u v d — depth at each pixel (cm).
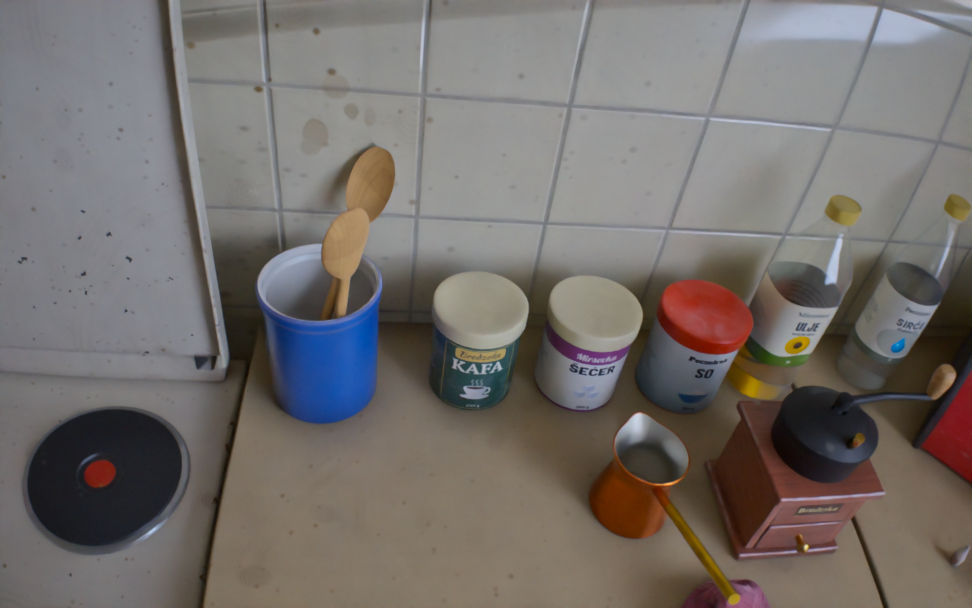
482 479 75.8
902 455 84.9
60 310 73.0
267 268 72.8
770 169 80.0
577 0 65.4
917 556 73.8
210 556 66.2
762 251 88.4
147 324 75.2
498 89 70.8
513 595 66.8
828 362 95.8
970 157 80.5
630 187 80.2
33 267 69.1
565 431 81.9
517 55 68.5
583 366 78.6
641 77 71.1
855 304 96.4
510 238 83.7
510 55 68.5
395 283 87.1
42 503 69.4
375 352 77.6
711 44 69.3
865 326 88.6
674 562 71.3
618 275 89.2
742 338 78.1
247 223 79.3
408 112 71.7
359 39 66.2
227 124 70.9
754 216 84.5
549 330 79.9
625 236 85.0
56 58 55.8
